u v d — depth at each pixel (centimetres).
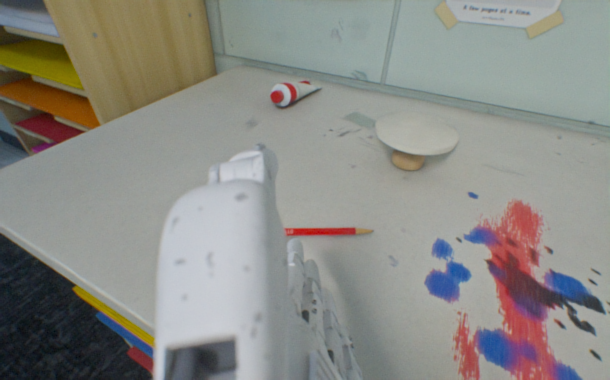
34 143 86.0
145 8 56.3
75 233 29.9
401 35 53.1
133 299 24.5
